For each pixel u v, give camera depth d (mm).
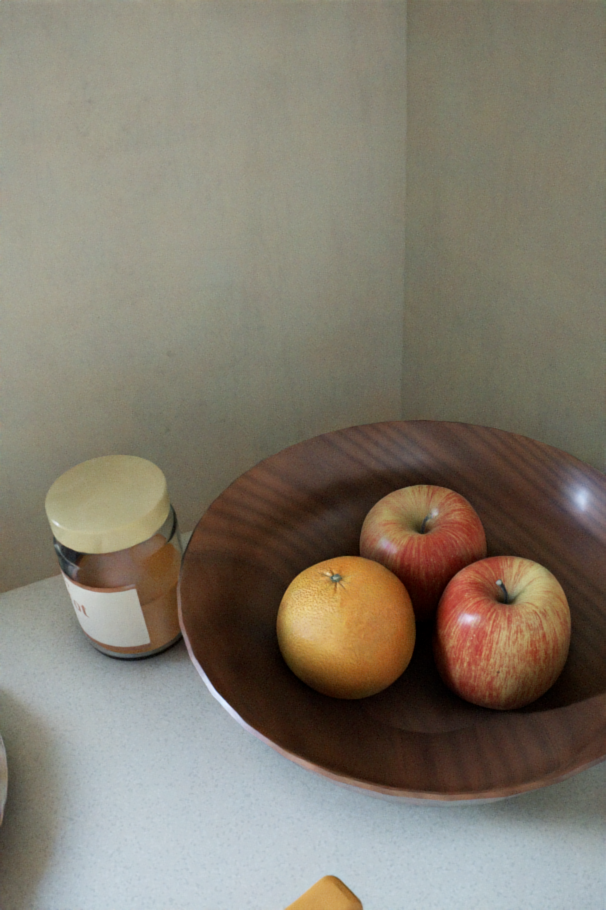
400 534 412
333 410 780
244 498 452
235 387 712
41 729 396
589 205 473
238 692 364
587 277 497
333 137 618
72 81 505
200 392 698
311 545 476
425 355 736
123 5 491
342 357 748
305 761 295
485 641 354
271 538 466
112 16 492
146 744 388
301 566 465
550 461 461
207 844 339
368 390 786
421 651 424
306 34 559
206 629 381
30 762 378
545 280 539
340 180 643
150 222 590
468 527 411
